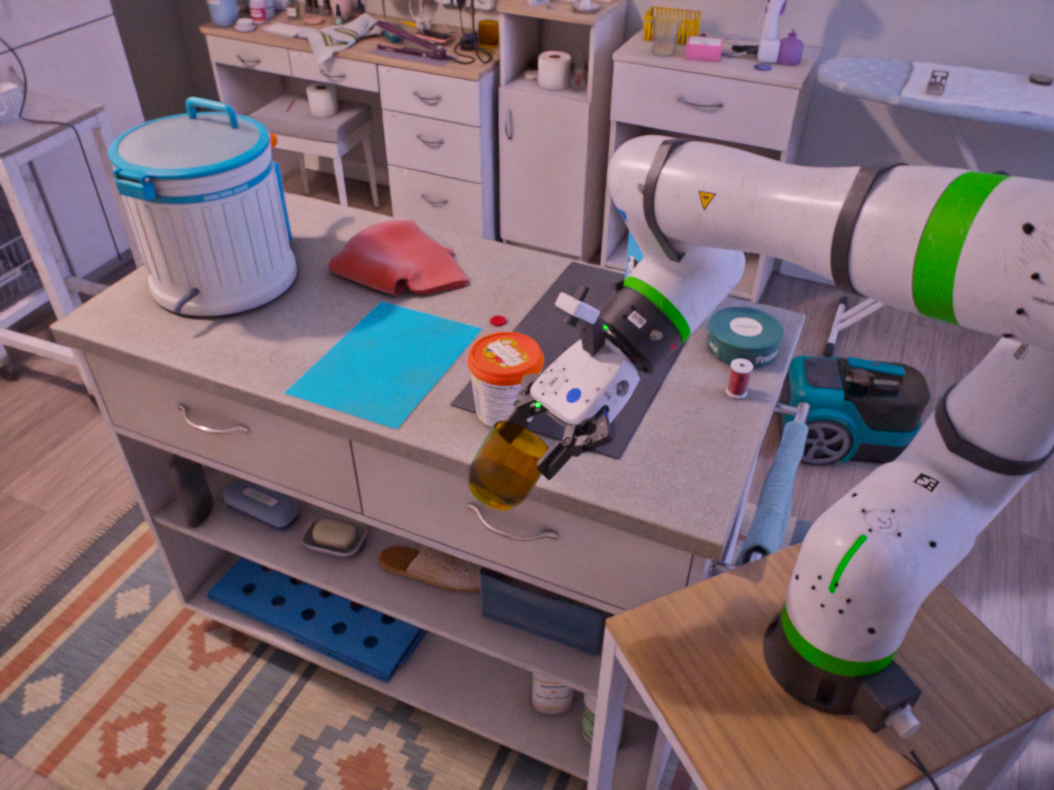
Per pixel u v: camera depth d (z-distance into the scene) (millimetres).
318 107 3387
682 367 1439
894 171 722
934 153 2935
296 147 3441
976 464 929
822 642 957
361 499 1459
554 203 3260
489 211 3364
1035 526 2398
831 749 975
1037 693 1033
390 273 1583
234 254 1475
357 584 1705
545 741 1769
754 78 2658
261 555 1759
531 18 3131
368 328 1513
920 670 1055
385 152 3883
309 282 1629
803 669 1001
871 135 2984
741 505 1717
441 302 1581
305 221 1813
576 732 1786
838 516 924
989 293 647
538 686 1754
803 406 1584
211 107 1464
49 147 2296
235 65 3395
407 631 1944
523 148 3174
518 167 3231
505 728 1790
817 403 2468
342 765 1838
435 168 3268
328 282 1630
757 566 1177
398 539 1796
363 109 3491
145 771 1823
